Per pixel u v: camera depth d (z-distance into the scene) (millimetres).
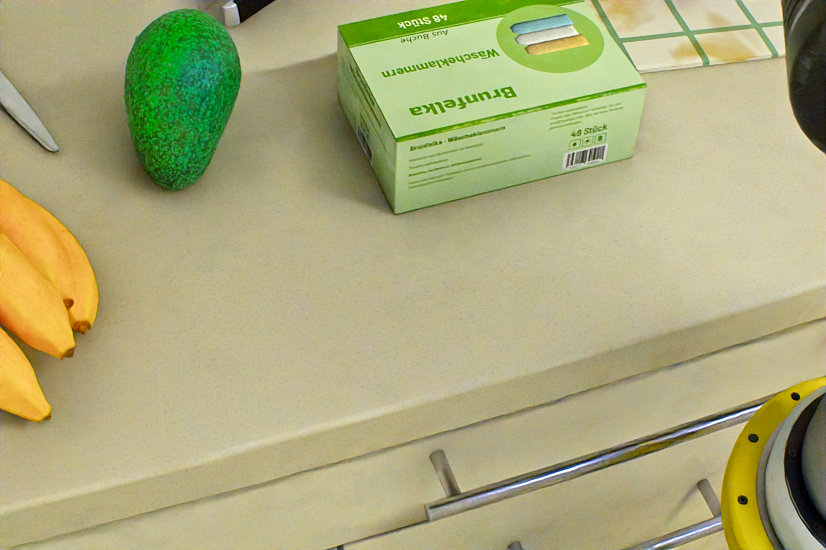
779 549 631
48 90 825
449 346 691
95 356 681
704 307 712
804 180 783
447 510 759
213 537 776
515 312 708
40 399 621
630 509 950
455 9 790
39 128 790
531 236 746
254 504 763
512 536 913
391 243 740
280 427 654
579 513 924
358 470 774
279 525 791
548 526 922
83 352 683
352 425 661
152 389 668
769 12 895
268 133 800
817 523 613
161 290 713
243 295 712
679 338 711
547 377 692
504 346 692
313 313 704
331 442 667
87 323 674
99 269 722
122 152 786
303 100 821
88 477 631
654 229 752
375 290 716
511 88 741
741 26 881
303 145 793
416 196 748
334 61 847
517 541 922
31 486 626
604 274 727
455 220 753
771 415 689
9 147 788
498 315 706
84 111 811
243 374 676
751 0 904
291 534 804
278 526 791
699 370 830
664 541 920
